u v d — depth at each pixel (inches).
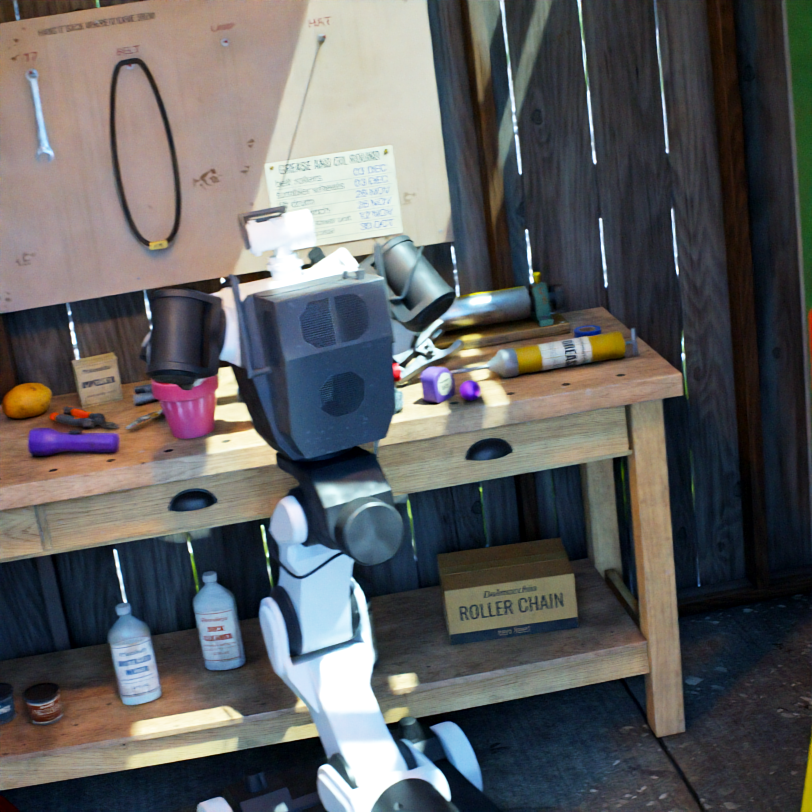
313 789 129.29
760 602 168.52
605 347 137.55
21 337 151.06
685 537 168.87
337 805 119.00
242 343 107.19
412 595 157.91
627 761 141.76
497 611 145.64
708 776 137.59
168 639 154.71
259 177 146.35
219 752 139.04
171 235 144.81
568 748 145.24
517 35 150.61
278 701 140.01
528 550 151.09
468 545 164.96
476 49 146.87
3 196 142.89
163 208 145.69
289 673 123.87
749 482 164.99
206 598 144.92
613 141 155.16
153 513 131.21
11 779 136.55
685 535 168.80
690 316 161.75
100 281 146.65
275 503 132.72
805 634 160.27
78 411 140.32
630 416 135.82
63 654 154.05
